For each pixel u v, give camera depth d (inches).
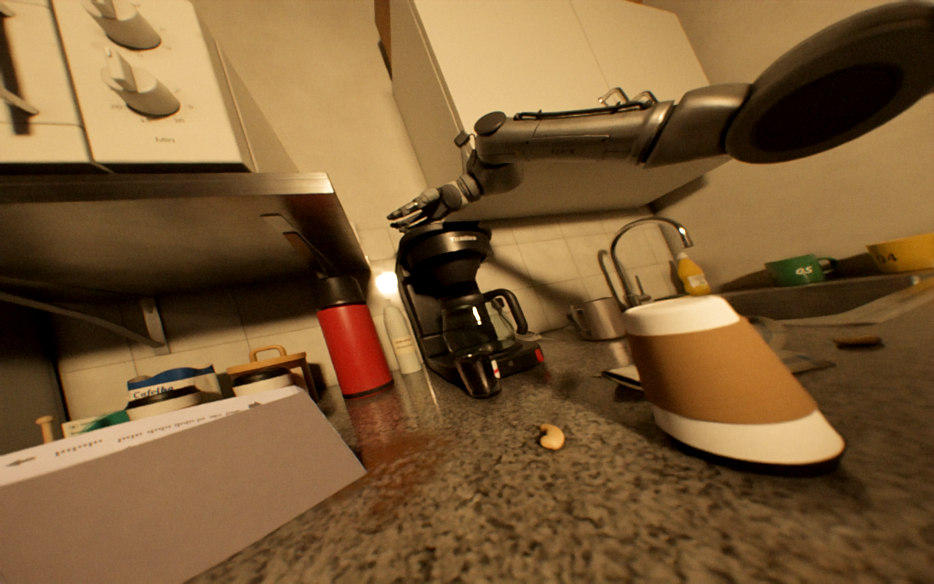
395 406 11.83
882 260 19.67
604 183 25.39
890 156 19.95
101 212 9.01
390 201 26.28
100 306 18.28
